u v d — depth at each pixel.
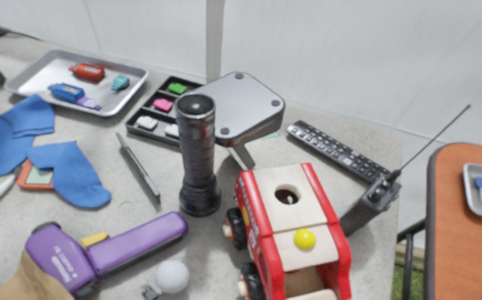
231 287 0.380
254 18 0.530
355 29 0.495
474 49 0.465
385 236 0.442
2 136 0.480
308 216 0.316
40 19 0.676
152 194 0.447
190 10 0.554
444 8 0.430
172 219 0.392
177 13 0.566
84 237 0.400
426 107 0.581
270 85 0.648
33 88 0.546
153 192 0.424
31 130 0.488
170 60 0.670
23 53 0.609
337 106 0.642
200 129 0.267
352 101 0.620
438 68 0.509
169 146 0.503
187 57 0.650
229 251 0.408
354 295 0.388
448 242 0.445
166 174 0.470
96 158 0.476
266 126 0.345
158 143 0.504
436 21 0.448
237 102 0.347
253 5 0.510
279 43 0.558
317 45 0.541
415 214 0.904
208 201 0.402
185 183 0.378
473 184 0.509
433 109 0.580
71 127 0.507
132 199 0.440
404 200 0.860
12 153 0.463
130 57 0.699
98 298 0.357
